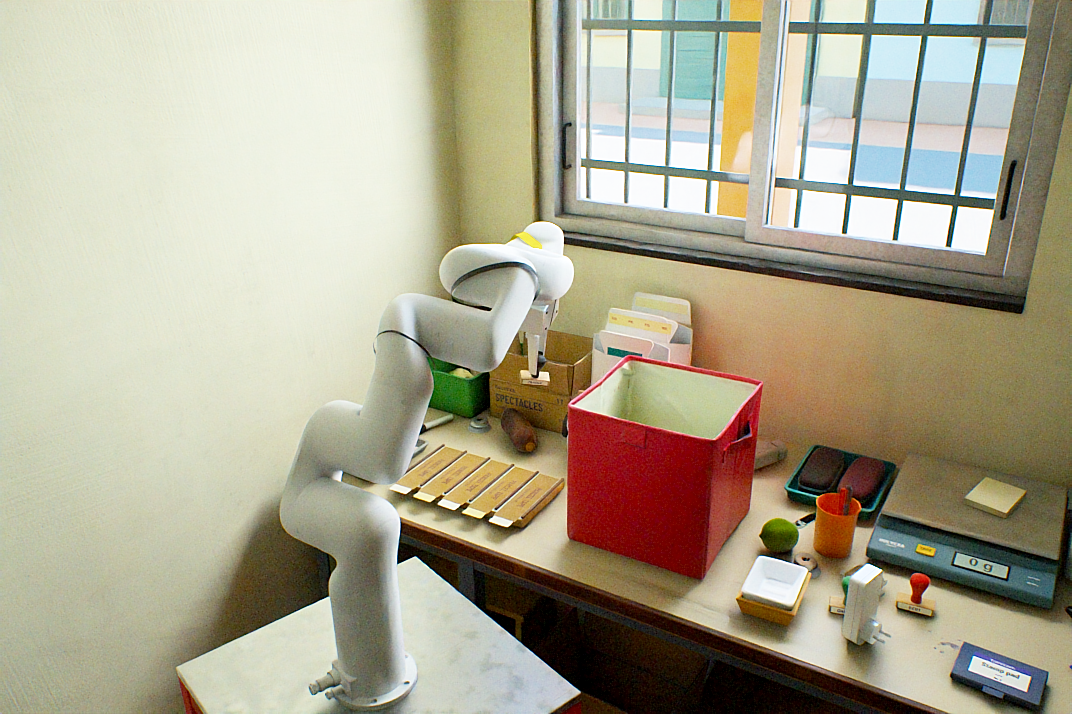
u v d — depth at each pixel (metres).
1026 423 1.794
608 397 1.749
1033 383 1.761
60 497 1.531
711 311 2.070
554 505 1.831
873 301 1.868
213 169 1.665
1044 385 1.752
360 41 1.922
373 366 2.172
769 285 1.975
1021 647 1.431
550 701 1.286
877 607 1.441
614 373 1.760
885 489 1.867
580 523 1.687
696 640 1.495
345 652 1.262
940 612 1.511
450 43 2.180
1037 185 1.666
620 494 1.613
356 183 1.997
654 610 1.528
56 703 1.603
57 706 1.606
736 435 1.595
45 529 1.519
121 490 1.632
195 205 1.647
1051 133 1.625
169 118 1.566
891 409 1.929
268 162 1.773
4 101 1.327
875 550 1.627
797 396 2.032
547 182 2.214
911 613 1.510
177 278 1.645
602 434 1.585
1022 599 1.516
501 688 1.311
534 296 1.368
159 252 1.602
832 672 1.388
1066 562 1.569
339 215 1.971
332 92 1.882
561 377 2.043
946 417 1.873
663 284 2.111
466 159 2.280
